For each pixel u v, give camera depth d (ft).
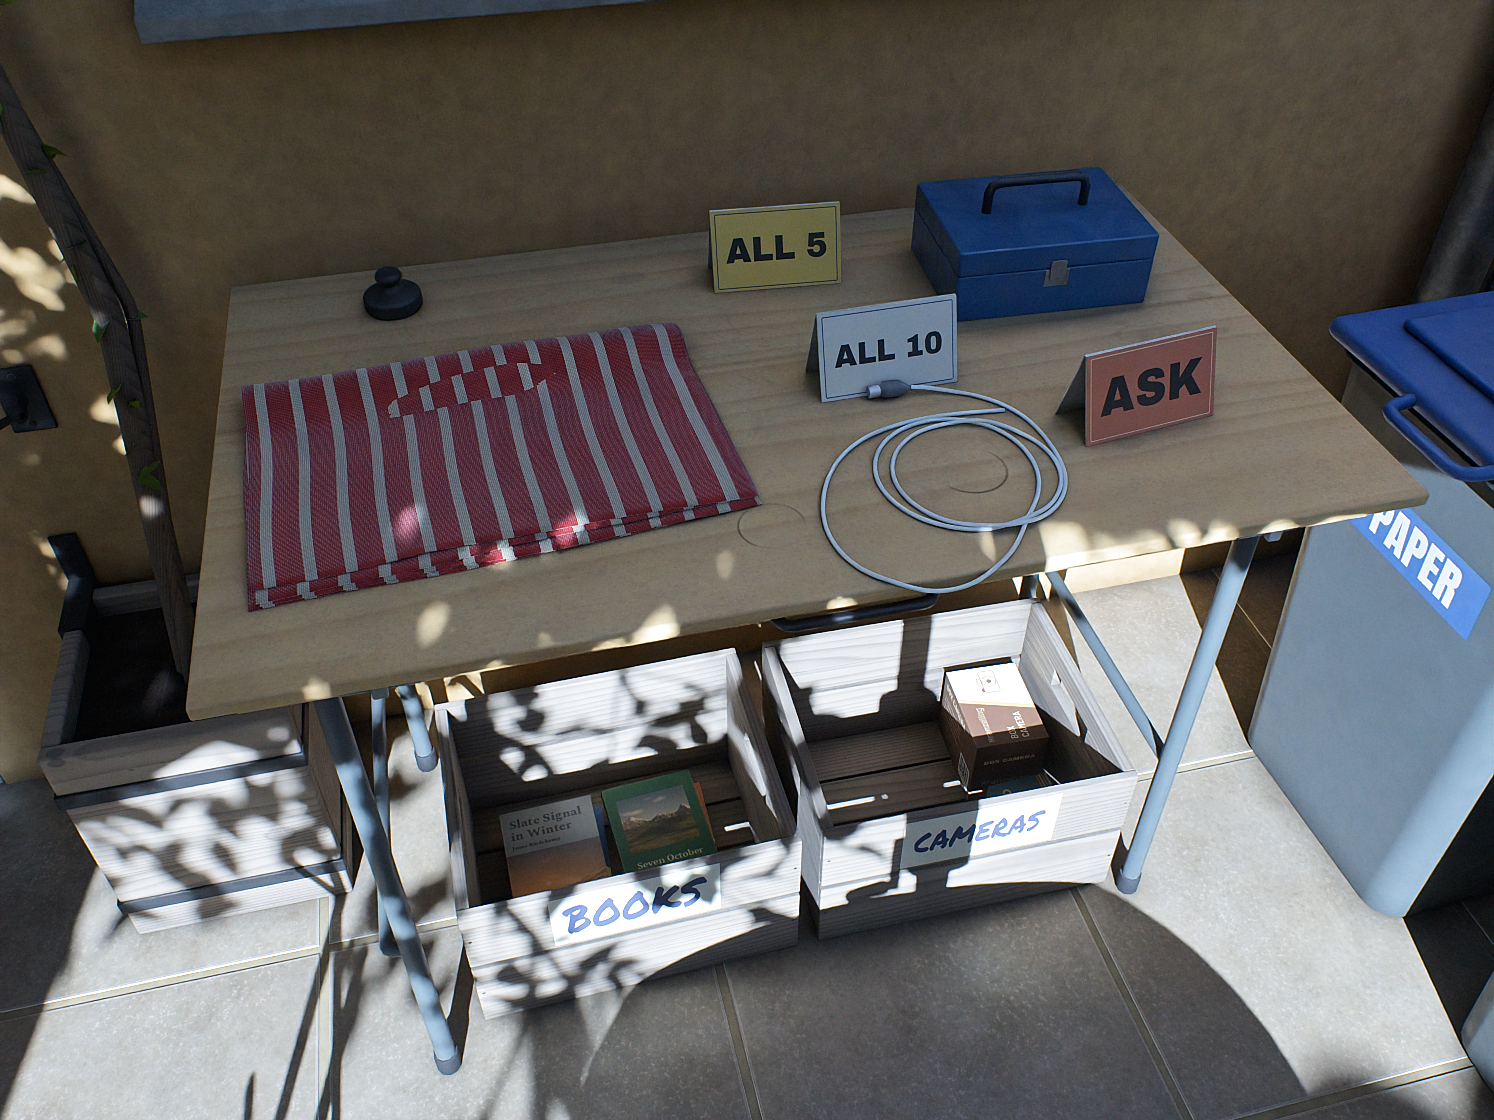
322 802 4.822
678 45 4.170
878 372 3.773
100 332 4.079
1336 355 5.830
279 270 4.341
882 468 3.538
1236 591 4.050
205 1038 4.714
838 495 3.450
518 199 4.382
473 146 4.223
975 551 3.285
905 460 3.565
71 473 4.654
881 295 4.217
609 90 4.211
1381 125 5.055
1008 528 3.352
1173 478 3.509
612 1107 4.529
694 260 4.383
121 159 3.980
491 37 4.010
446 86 4.075
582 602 3.142
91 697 4.641
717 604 3.138
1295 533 6.602
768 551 3.283
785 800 4.674
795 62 4.303
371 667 2.979
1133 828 5.418
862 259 4.392
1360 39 4.776
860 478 3.505
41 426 4.486
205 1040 4.708
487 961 4.519
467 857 4.728
